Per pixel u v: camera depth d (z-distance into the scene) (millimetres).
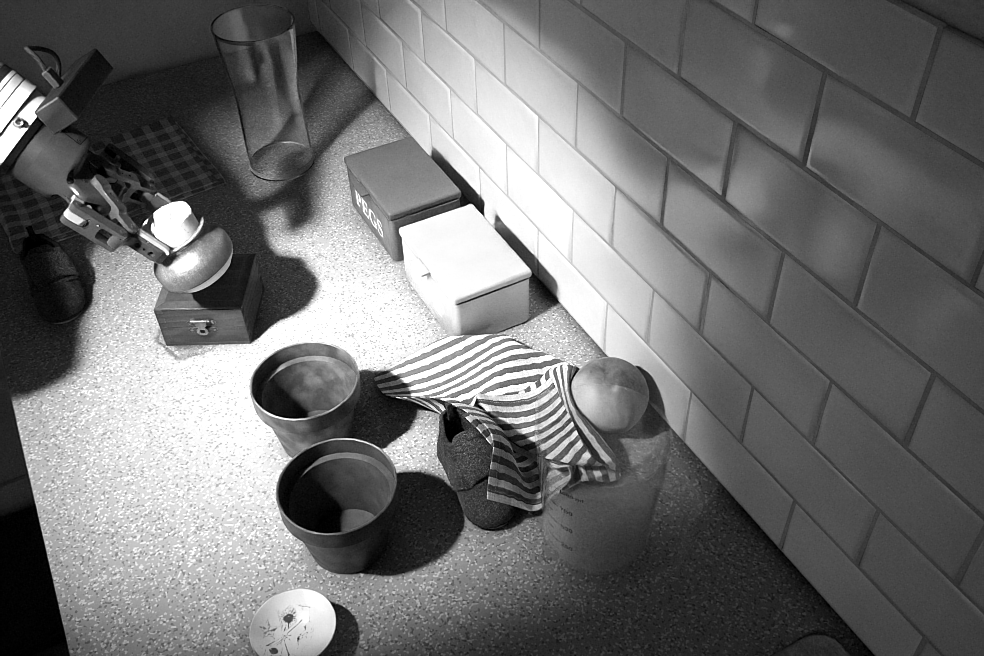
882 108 616
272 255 1268
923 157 598
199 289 1044
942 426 664
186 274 1019
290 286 1222
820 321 742
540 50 999
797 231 730
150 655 860
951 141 576
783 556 916
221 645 865
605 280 1043
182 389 1096
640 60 839
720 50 737
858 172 652
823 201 693
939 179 593
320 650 829
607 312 1070
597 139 953
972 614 704
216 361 1127
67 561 934
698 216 841
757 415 867
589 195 1009
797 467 839
